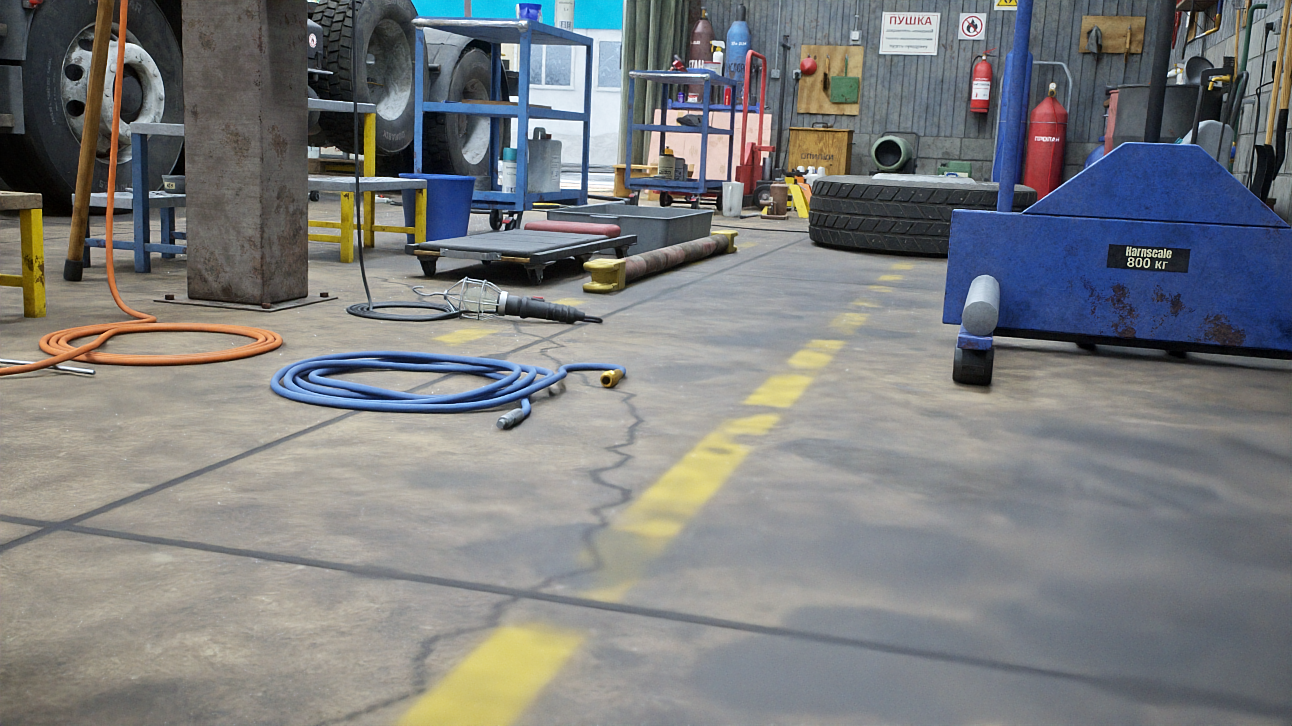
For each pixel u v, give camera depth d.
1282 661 1.076
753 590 1.182
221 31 2.775
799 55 11.406
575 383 2.148
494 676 0.966
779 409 2.014
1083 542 1.383
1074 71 10.808
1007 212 2.733
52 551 1.200
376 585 1.148
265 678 0.946
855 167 11.424
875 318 3.194
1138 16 10.591
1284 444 1.936
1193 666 1.055
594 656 1.013
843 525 1.401
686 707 0.929
